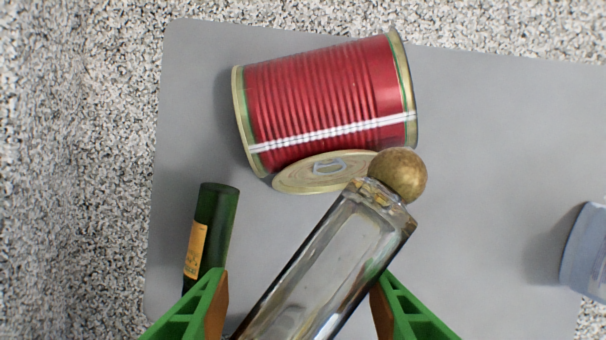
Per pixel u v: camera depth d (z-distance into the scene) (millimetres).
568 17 365
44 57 332
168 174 396
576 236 375
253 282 405
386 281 130
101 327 421
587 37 366
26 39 310
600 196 380
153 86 389
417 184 136
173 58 382
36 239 353
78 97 385
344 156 306
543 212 384
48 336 391
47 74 338
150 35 383
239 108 301
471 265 393
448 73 373
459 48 372
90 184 403
